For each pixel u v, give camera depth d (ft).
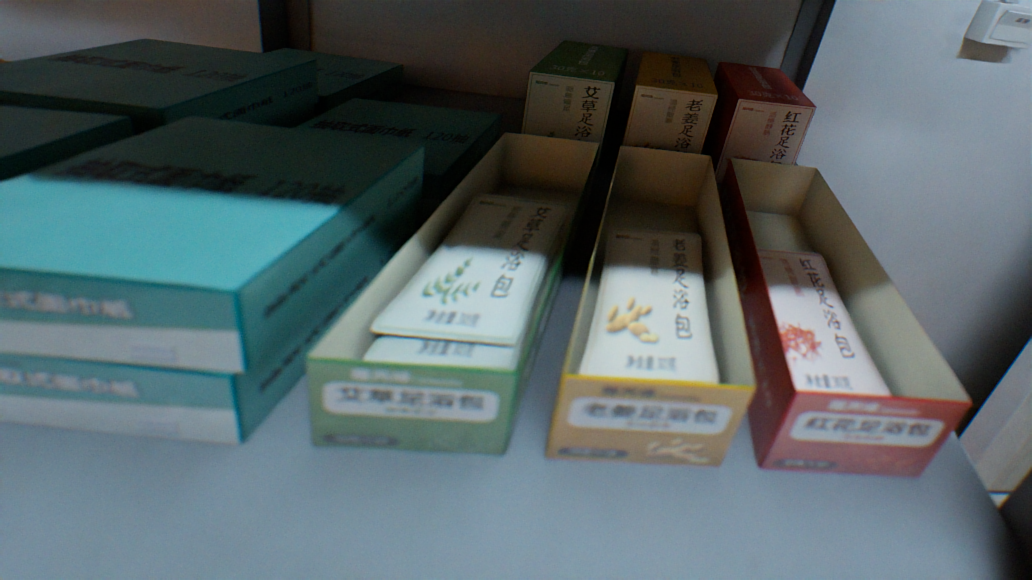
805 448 0.624
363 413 0.564
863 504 0.617
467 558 0.506
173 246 0.538
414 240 0.755
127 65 0.995
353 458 0.580
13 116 0.744
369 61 1.630
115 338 0.513
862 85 1.923
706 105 1.331
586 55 1.518
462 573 0.494
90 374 0.531
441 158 1.066
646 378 0.658
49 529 0.479
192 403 0.547
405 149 0.830
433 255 0.783
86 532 0.481
